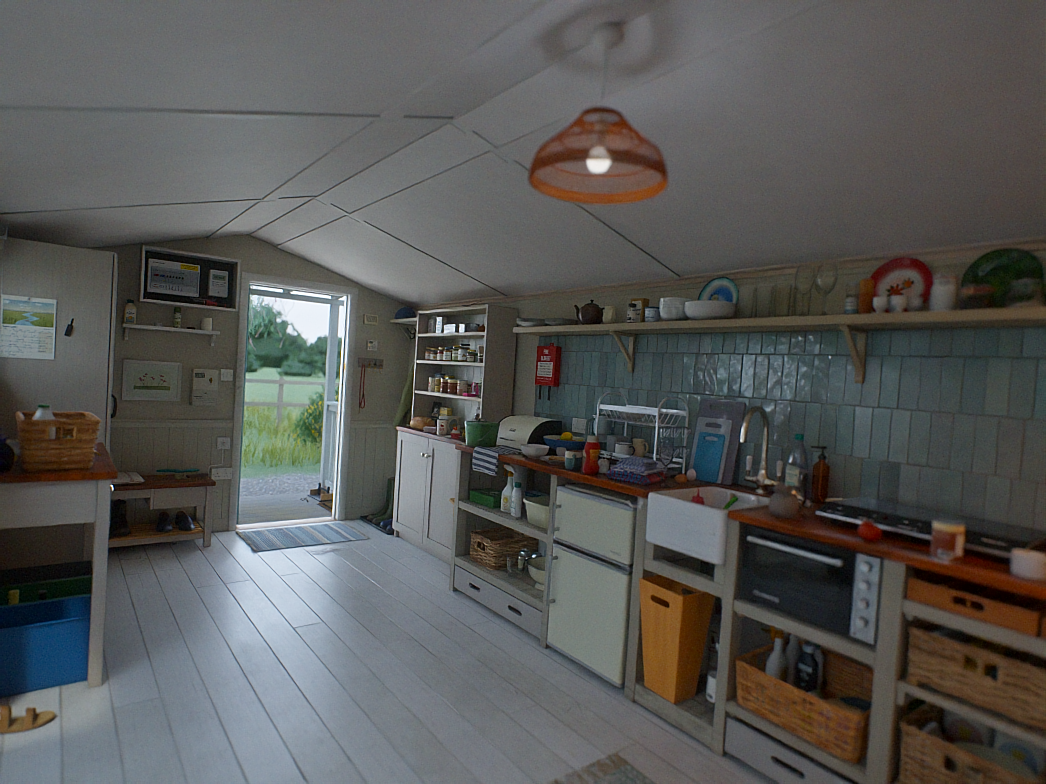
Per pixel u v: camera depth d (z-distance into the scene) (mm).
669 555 2592
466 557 3737
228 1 1193
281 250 4855
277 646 2881
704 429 2976
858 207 2118
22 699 2319
